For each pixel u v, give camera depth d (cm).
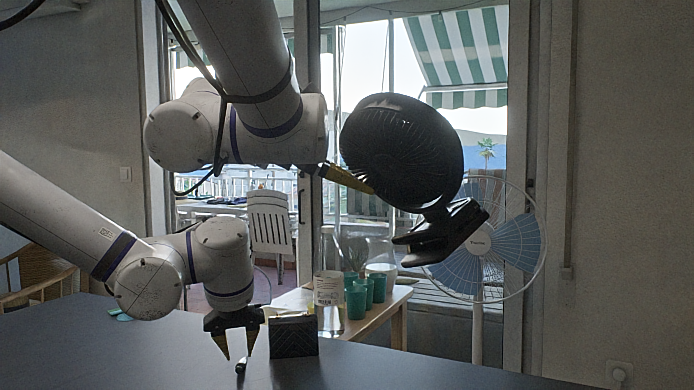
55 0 275.4
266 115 62.9
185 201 496.6
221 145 65.2
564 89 181.1
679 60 165.4
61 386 112.0
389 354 126.6
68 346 134.1
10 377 116.6
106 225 81.9
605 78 175.1
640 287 176.4
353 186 85.9
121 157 282.0
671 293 172.5
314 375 115.7
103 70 281.8
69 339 138.9
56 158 306.3
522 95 189.2
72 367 121.5
